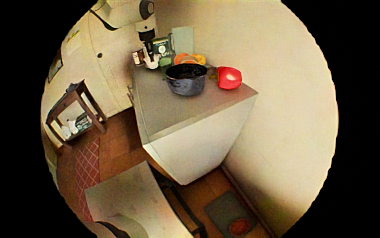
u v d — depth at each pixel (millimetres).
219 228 518
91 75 925
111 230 89
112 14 148
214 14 298
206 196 738
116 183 288
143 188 287
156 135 218
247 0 143
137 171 329
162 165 310
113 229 98
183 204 603
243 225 492
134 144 1119
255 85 328
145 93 335
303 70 140
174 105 281
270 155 357
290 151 255
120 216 189
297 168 222
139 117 260
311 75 120
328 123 90
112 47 873
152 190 285
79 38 467
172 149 267
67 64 553
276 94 261
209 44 439
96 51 772
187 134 253
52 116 515
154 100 303
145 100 306
